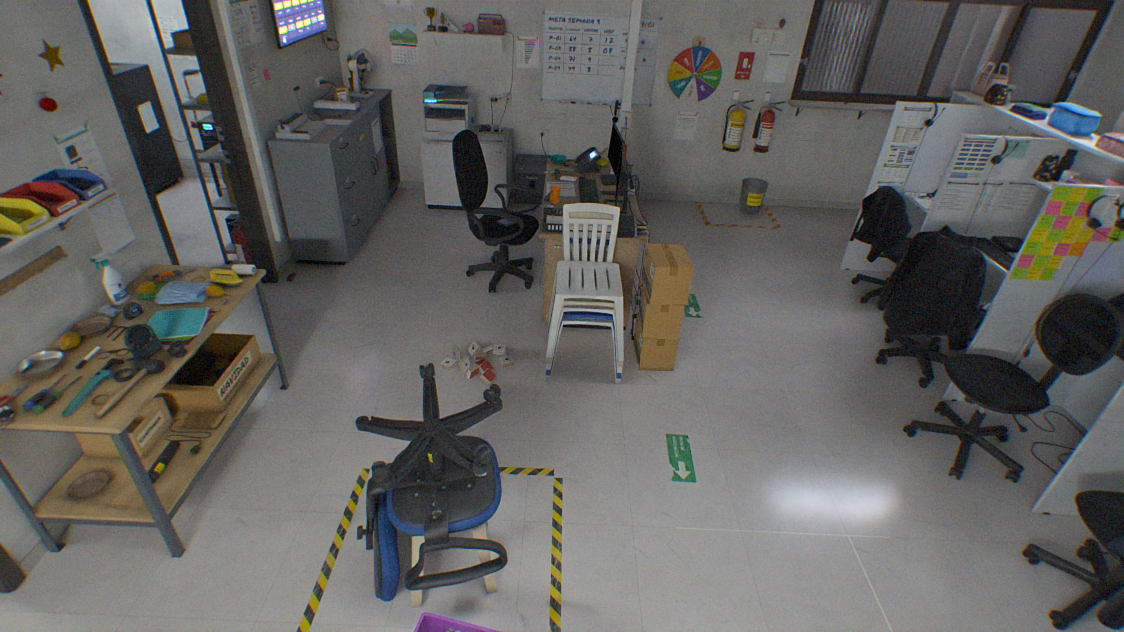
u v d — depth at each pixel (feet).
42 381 7.531
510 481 9.752
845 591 8.349
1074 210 9.718
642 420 11.120
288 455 10.016
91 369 7.768
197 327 8.619
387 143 18.840
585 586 8.241
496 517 9.143
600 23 17.524
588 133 19.340
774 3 17.187
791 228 18.942
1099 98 17.533
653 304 11.461
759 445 10.700
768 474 10.126
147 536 8.601
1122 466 9.031
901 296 11.859
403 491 7.292
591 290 11.199
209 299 9.304
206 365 10.354
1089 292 10.561
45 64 7.963
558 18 17.472
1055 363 9.847
